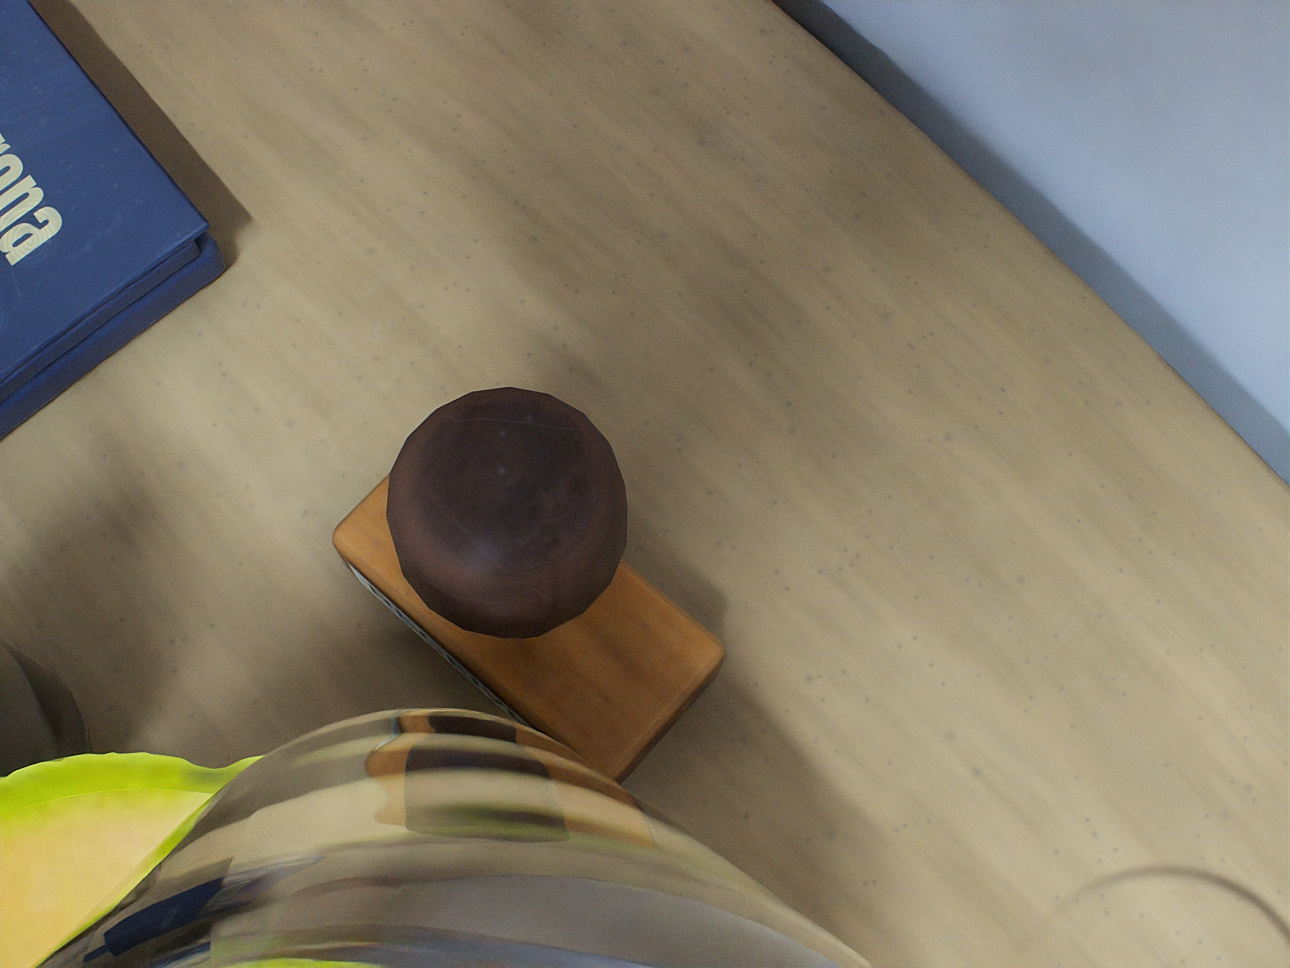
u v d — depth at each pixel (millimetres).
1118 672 223
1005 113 261
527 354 241
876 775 216
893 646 224
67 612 221
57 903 133
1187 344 261
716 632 224
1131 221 251
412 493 157
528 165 256
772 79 265
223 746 214
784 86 265
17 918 132
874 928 207
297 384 237
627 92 263
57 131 235
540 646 202
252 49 265
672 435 236
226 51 264
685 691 201
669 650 202
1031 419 240
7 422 227
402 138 257
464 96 261
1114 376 244
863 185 257
